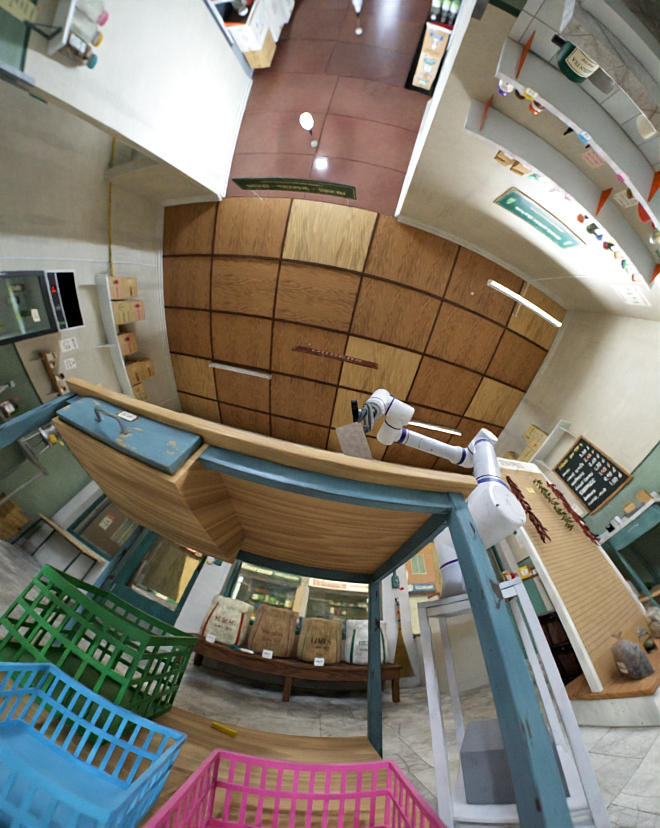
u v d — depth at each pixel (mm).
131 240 1289
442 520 374
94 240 863
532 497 1094
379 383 3027
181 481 244
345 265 2162
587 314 1864
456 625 1138
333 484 332
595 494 1506
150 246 1593
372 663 393
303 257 2093
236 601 1086
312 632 1071
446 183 1005
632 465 1166
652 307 863
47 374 825
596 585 509
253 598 7467
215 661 814
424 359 2810
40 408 171
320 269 2183
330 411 3306
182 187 1164
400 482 358
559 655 454
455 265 2097
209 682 534
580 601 455
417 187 1164
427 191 1182
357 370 2923
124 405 279
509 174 680
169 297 2195
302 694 721
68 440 206
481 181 848
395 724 414
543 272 1675
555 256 1263
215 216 1669
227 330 2564
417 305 2412
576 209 642
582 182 426
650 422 1042
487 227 1395
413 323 2543
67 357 1022
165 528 360
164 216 1521
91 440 203
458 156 702
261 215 1755
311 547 546
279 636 975
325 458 336
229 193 1532
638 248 512
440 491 375
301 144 1274
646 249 494
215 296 2280
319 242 1998
